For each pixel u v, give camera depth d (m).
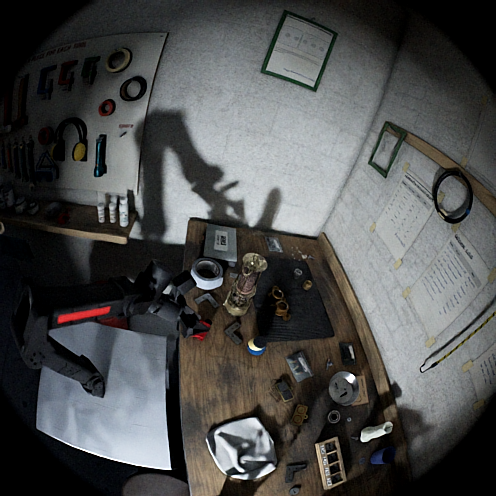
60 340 0.481
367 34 0.545
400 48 0.553
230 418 0.482
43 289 0.226
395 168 0.744
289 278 0.960
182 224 1.124
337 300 0.944
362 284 0.887
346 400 0.572
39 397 0.297
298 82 0.726
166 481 0.390
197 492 0.270
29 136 0.583
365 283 0.870
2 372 0.564
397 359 0.606
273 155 0.952
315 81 0.727
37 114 0.534
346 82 0.731
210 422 0.458
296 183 1.056
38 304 0.192
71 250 1.109
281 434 0.468
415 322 0.578
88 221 0.872
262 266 0.646
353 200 1.009
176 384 1.240
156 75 0.642
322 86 0.749
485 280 0.335
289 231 1.241
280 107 0.809
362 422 0.515
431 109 0.508
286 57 0.652
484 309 0.320
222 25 0.538
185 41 0.565
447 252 0.495
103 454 0.282
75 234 0.807
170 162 0.907
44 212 0.798
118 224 0.924
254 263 0.628
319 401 0.572
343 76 0.712
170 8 0.436
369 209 0.897
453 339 0.405
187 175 0.960
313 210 1.169
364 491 0.277
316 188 1.084
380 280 0.789
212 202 1.068
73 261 1.166
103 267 1.235
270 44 0.611
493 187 0.309
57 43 0.346
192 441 0.398
